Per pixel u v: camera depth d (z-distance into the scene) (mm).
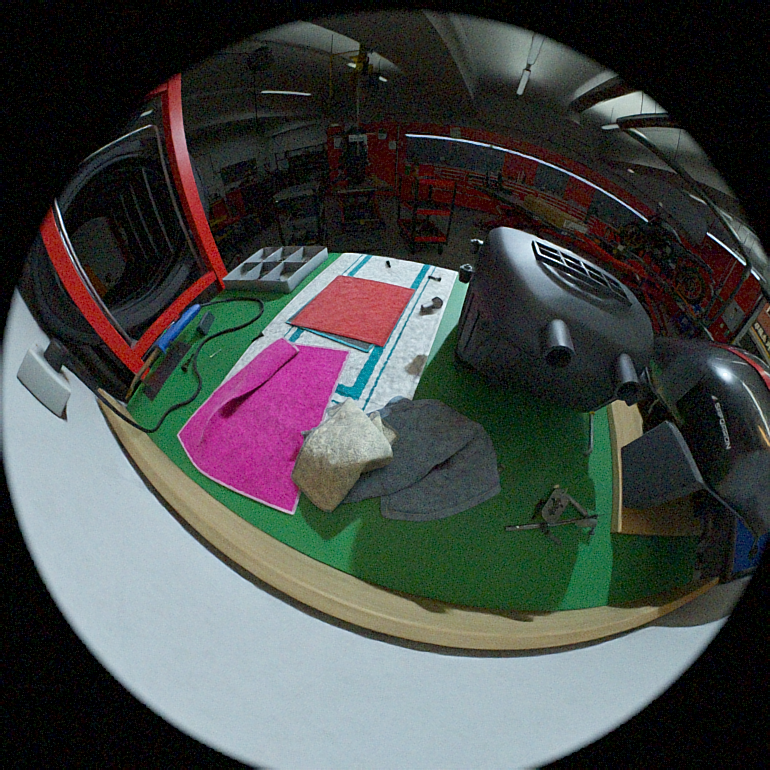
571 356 148
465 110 1800
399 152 3156
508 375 235
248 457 271
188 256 414
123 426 189
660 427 192
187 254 408
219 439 280
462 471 253
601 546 213
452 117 2239
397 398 303
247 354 360
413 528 242
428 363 364
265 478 259
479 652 117
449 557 224
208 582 97
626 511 219
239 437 285
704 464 106
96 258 1162
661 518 200
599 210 2773
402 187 3929
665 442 176
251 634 71
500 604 190
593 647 84
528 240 224
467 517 249
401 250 2392
